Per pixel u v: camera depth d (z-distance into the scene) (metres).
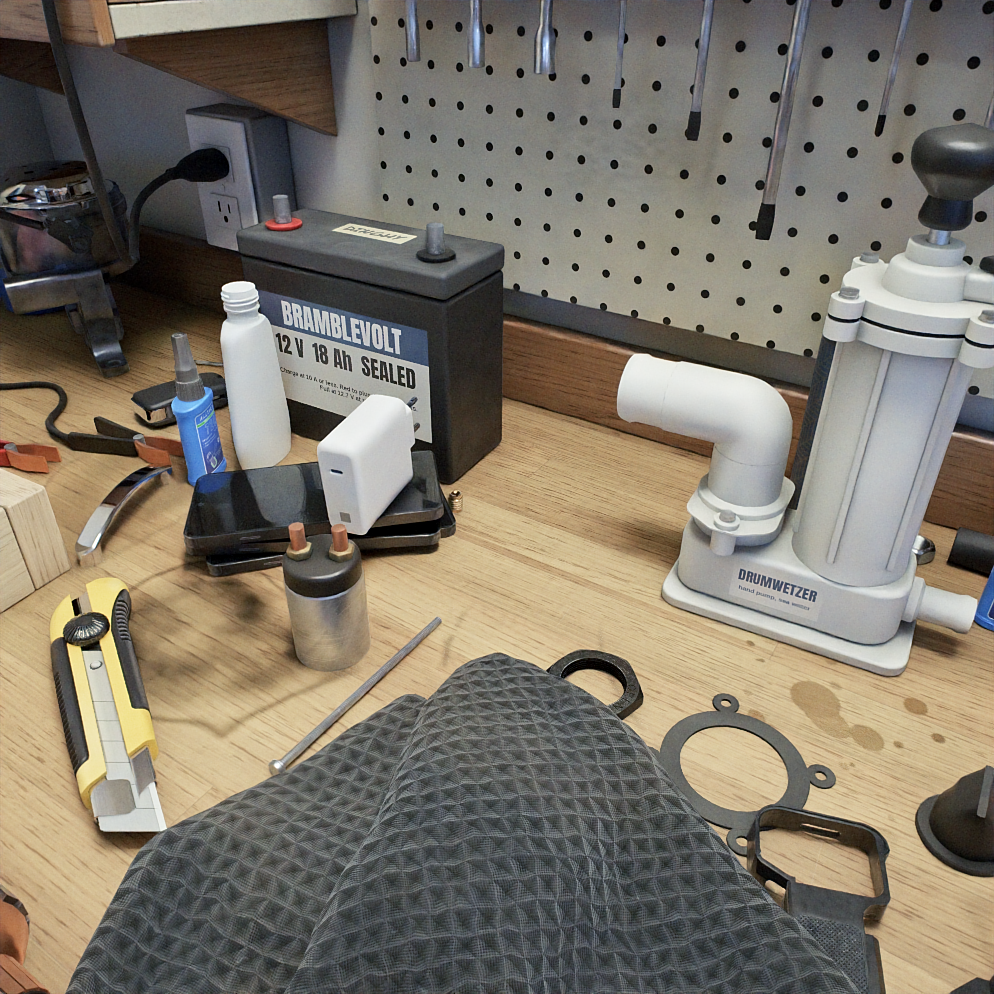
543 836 0.340
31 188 0.709
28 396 0.737
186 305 0.916
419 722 0.394
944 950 0.341
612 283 0.627
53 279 0.715
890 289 0.394
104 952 0.312
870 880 0.366
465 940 0.306
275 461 0.643
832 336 0.394
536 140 0.606
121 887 0.333
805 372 0.604
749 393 0.455
